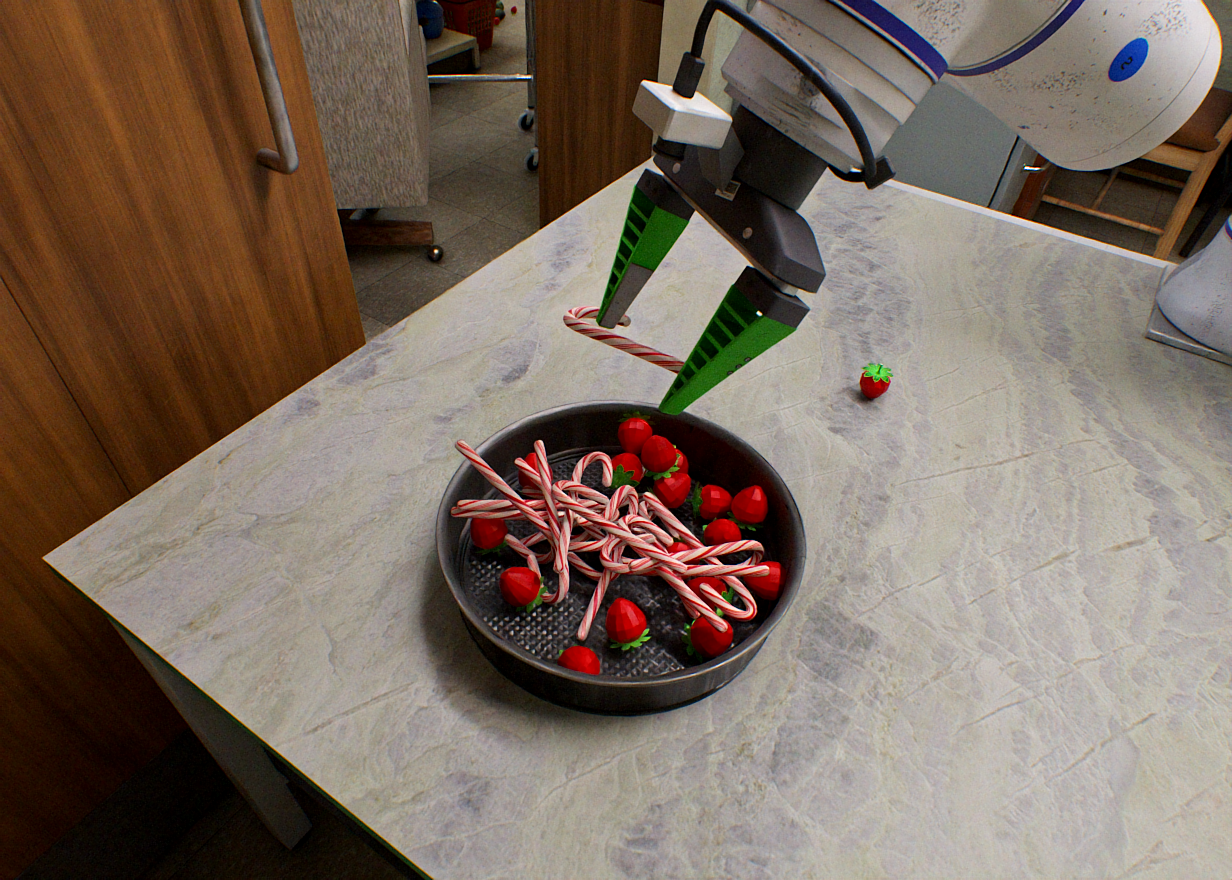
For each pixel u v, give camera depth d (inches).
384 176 73.20
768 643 24.96
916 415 33.17
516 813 20.90
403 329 36.02
